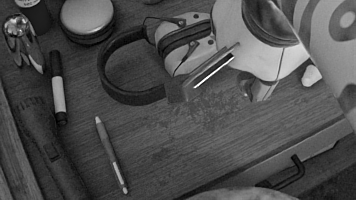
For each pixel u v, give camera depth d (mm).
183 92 396
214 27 474
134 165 779
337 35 230
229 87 883
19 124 754
